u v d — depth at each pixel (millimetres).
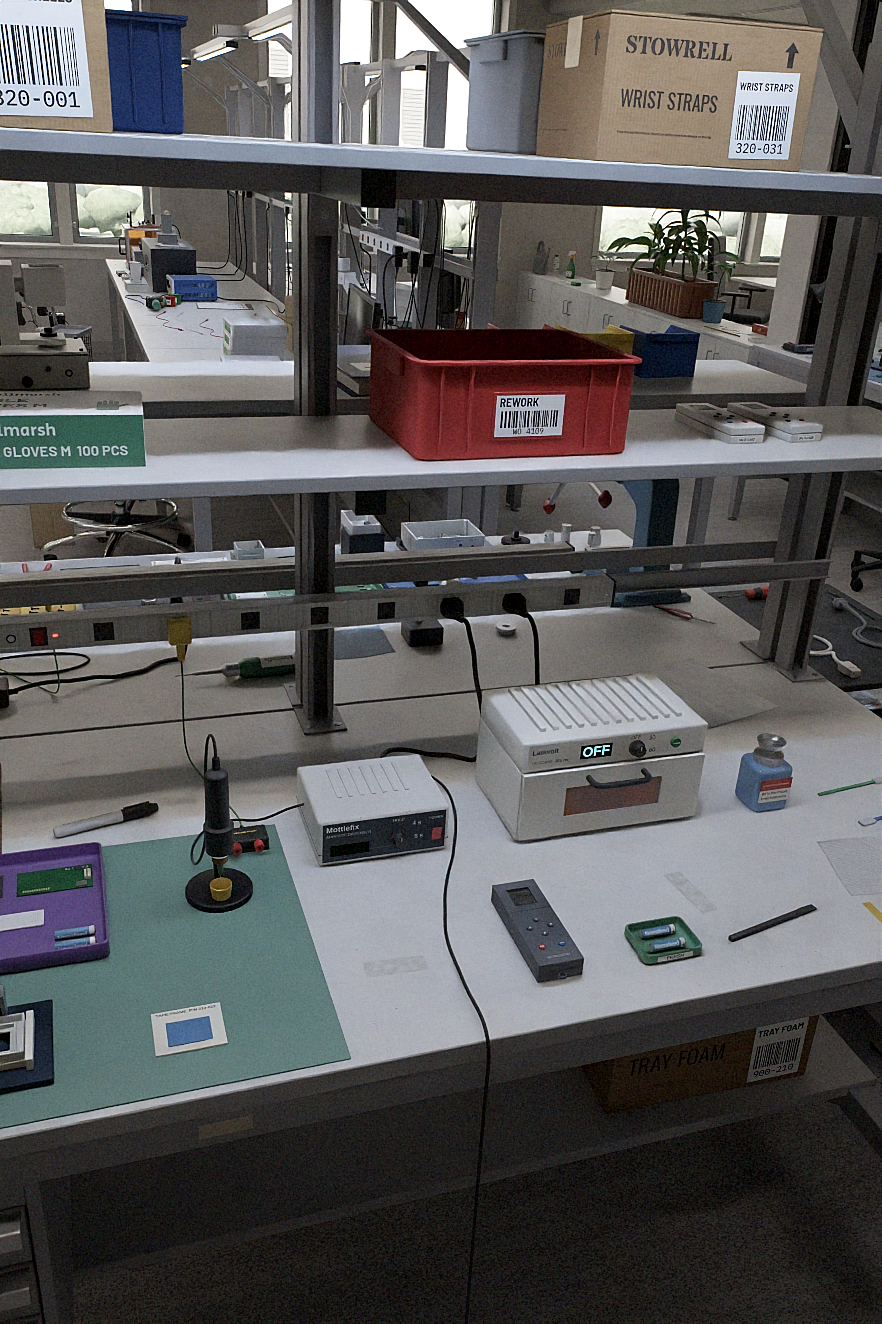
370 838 1393
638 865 1433
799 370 5205
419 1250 1915
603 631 2124
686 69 1244
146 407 1553
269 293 6855
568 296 9011
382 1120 1805
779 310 6538
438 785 1584
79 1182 1669
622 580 1798
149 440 1361
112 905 1299
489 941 1280
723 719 1816
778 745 1551
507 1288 1860
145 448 1275
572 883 1390
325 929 1284
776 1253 1947
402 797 1423
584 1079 1908
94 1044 1102
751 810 1569
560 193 1431
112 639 1526
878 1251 1962
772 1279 1902
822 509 1867
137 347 9207
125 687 1807
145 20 1379
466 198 1397
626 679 1583
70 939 1237
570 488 6263
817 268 6208
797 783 1644
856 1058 1988
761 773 1537
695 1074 1861
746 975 1251
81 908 1287
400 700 1818
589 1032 1182
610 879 1402
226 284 7138
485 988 1209
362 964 1233
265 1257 1888
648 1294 1864
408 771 1483
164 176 1281
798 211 1545
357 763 1494
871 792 1632
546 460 1377
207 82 8556
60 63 1047
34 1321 1123
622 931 1310
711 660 2029
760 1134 2183
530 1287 1864
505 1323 1805
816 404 1851
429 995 1194
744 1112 1868
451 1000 1189
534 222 9799
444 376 1295
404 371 1345
